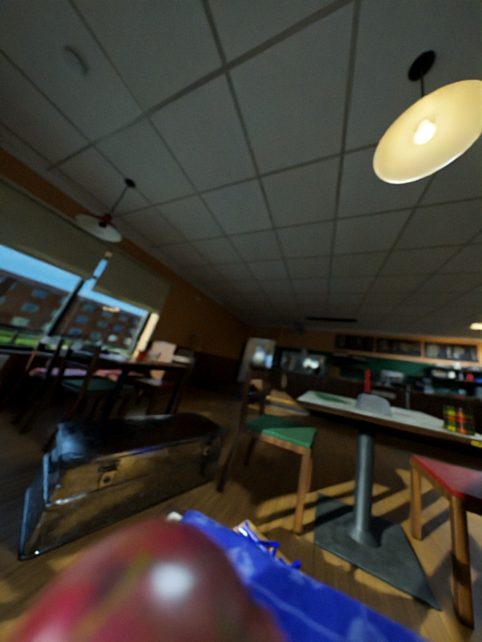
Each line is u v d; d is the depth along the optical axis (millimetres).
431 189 1390
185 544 70
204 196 1769
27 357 1841
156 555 64
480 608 645
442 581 718
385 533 893
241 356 6543
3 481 850
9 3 883
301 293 3572
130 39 930
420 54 842
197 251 2713
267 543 666
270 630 61
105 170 1666
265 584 110
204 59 955
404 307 3459
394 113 1036
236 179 1554
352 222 1791
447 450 2476
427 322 4008
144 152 1458
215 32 870
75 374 1709
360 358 5095
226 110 1136
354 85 960
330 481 1284
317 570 684
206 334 4569
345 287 3069
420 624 574
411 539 896
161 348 2991
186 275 3604
